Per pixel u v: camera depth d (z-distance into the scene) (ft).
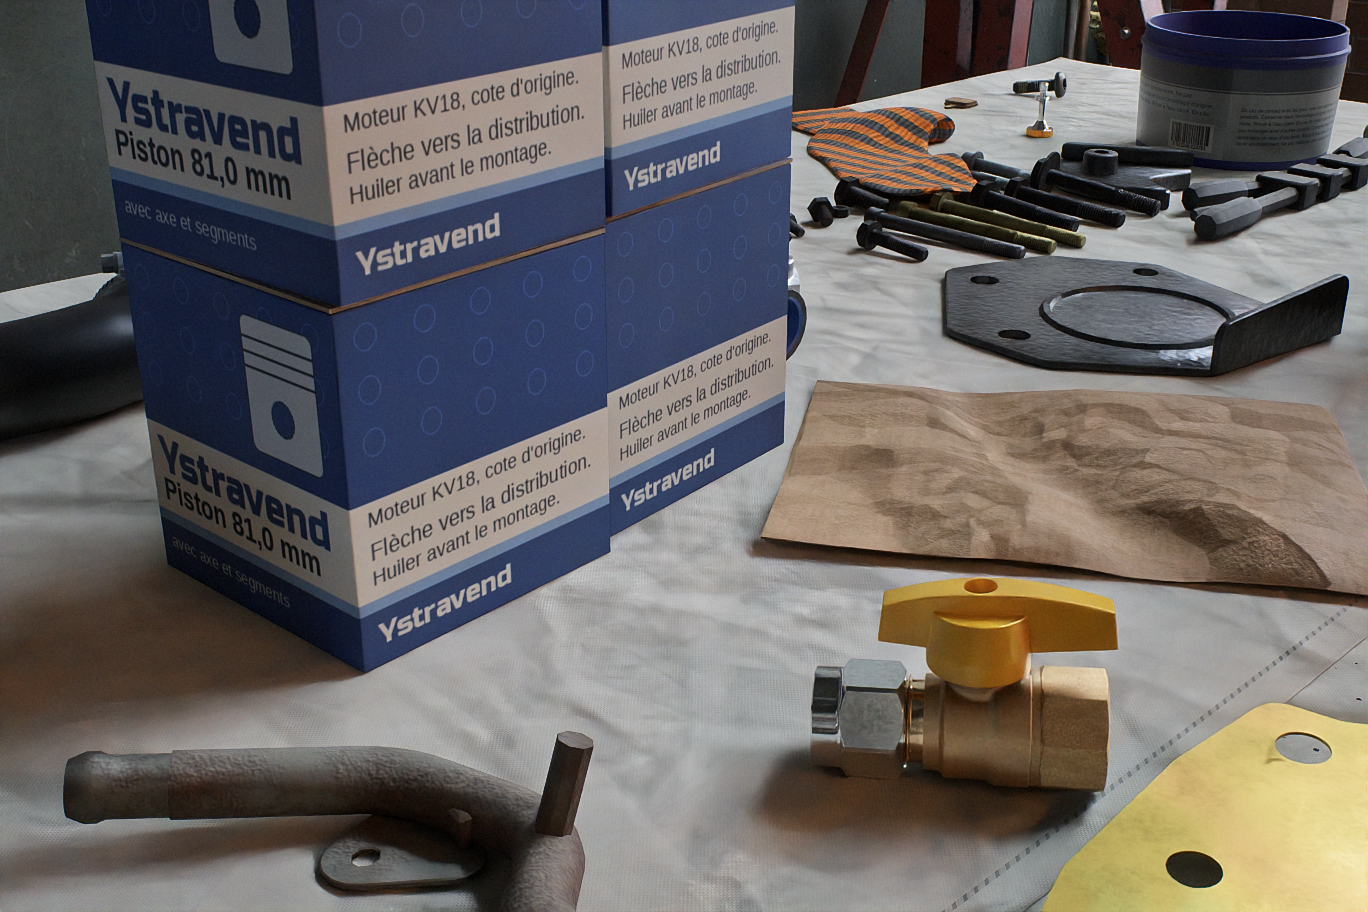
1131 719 1.454
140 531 1.816
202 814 1.276
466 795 1.269
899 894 1.233
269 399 1.495
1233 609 1.639
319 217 1.364
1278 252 2.818
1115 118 3.839
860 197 3.052
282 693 1.504
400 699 1.494
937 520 1.788
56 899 1.233
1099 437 1.981
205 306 1.521
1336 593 1.672
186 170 1.471
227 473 1.590
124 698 1.496
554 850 1.200
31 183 5.944
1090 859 1.227
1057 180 3.104
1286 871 1.205
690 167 1.741
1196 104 3.344
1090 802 1.341
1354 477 1.871
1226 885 1.195
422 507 1.531
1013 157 3.474
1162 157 3.227
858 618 1.630
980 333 2.388
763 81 1.815
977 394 2.184
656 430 1.816
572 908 1.155
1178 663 1.543
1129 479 1.875
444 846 1.278
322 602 1.544
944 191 3.021
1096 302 2.521
